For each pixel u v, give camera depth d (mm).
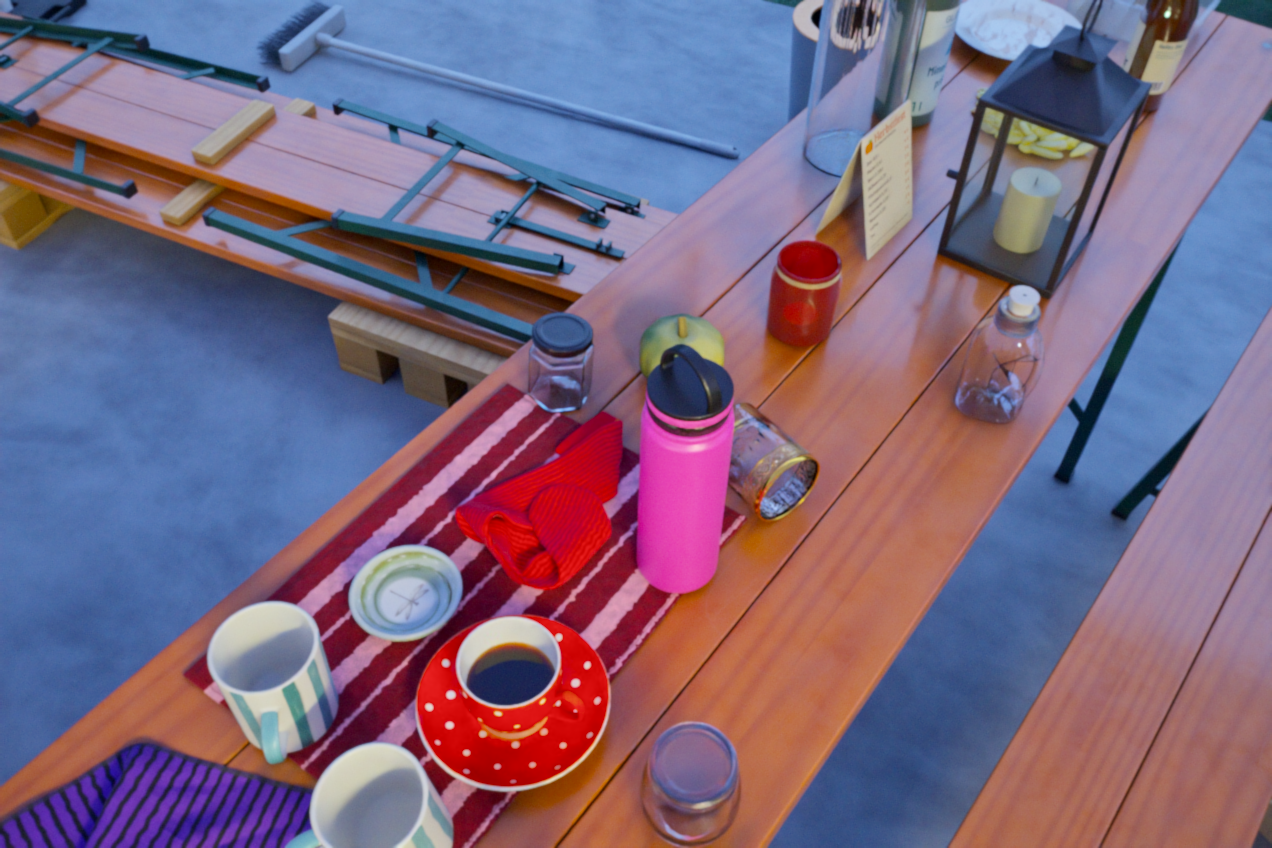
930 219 1384
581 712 867
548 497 1068
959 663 1850
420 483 1088
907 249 1346
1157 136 1513
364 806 856
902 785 1709
